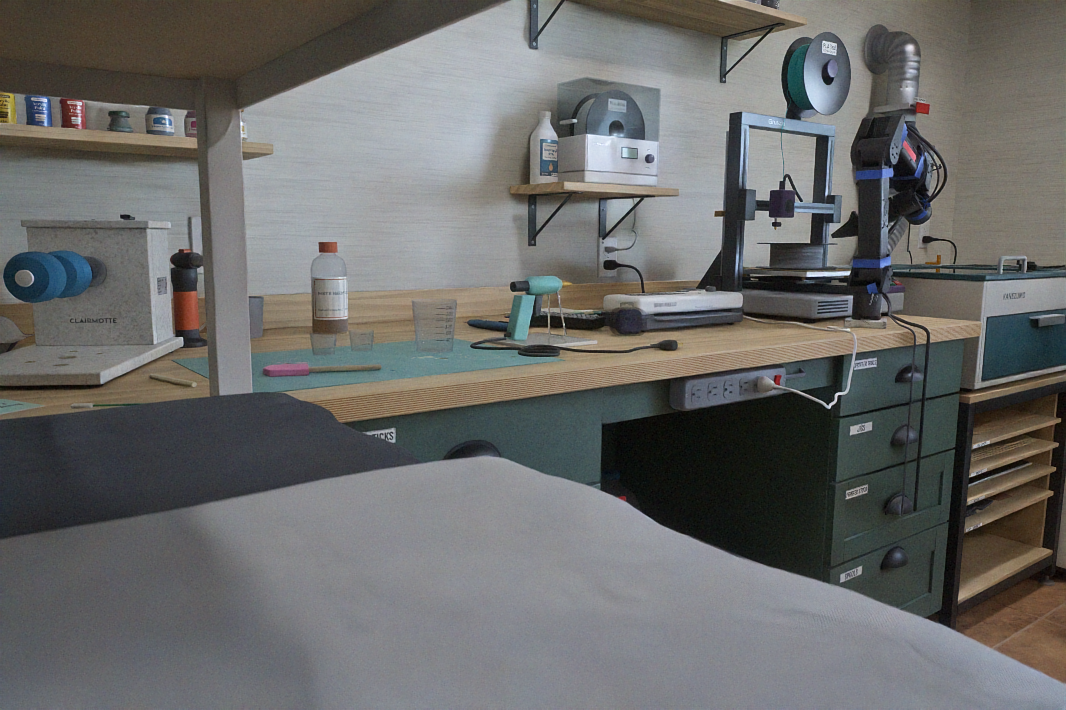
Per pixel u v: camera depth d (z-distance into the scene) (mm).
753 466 1874
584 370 1198
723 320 1785
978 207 3253
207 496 385
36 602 237
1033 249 3102
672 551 280
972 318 1990
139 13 541
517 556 275
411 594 247
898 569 1925
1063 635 2142
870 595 1862
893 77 2780
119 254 1209
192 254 1345
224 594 244
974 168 3254
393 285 1853
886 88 2937
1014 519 2504
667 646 210
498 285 2026
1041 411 2418
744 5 2090
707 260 2476
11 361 1064
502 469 359
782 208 1967
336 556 272
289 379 1063
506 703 188
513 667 204
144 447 493
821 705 179
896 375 1796
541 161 1945
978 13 3196
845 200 2869
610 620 228
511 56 1967
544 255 2101
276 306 1658
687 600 238
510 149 1998
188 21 560
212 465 449
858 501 1781
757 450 1861
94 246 1203
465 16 439
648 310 1643
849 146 2844
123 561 263
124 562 263
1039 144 3057
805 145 2695
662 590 247
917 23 3006
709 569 262
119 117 1383
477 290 1946
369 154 1779
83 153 1454
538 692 192
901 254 3134
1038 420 2342
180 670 204
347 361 1221
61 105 1338
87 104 1448
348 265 1781
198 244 1584
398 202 1835
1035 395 2218
